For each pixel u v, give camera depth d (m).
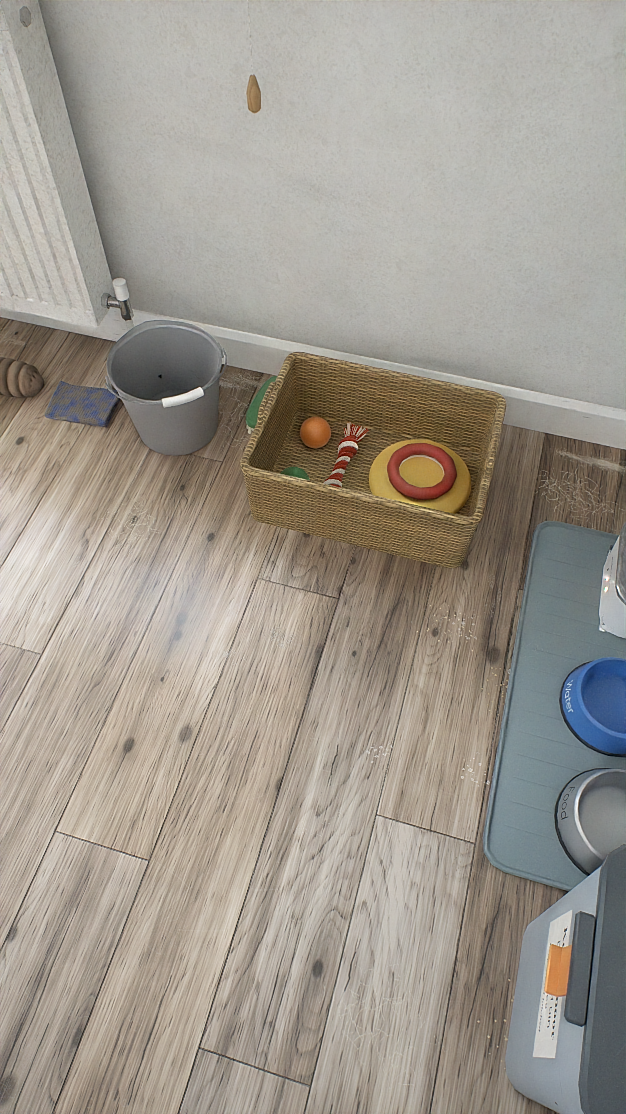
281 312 1.590
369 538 1.443
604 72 1.066
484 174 1.232
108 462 1.590
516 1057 0.972
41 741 1.272
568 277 1.340
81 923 1.126
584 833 1.186
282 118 1.249
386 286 1.463
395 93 1.167
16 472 1.575
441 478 1.532
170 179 1.402
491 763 1.256
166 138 1.337
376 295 1.487
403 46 1.110
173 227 1.489
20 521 1.510
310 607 1.410
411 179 1.273
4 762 1.253
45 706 1.305
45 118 1.250
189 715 1.297
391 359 1.611
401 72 1.140
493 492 1.553
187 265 1.557
